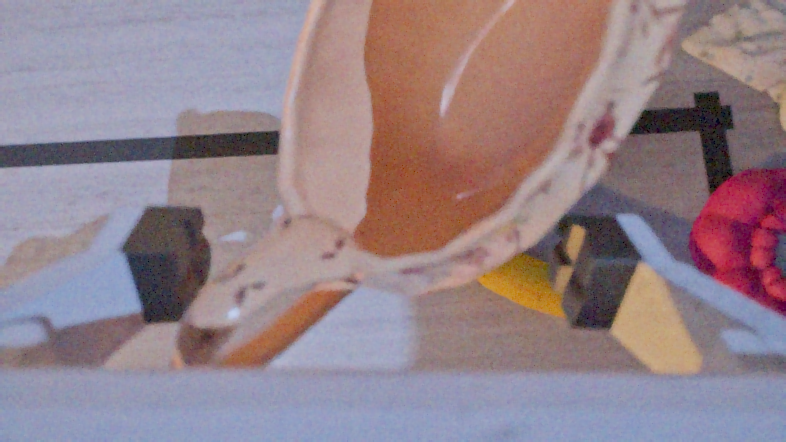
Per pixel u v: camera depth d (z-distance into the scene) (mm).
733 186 350
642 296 93
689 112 371
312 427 53
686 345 88
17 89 383
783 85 367
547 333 350
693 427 55
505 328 351
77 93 381
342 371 60
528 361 347
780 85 368
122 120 378
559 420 55
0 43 388
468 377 60
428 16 138
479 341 350
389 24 131
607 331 349
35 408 53
